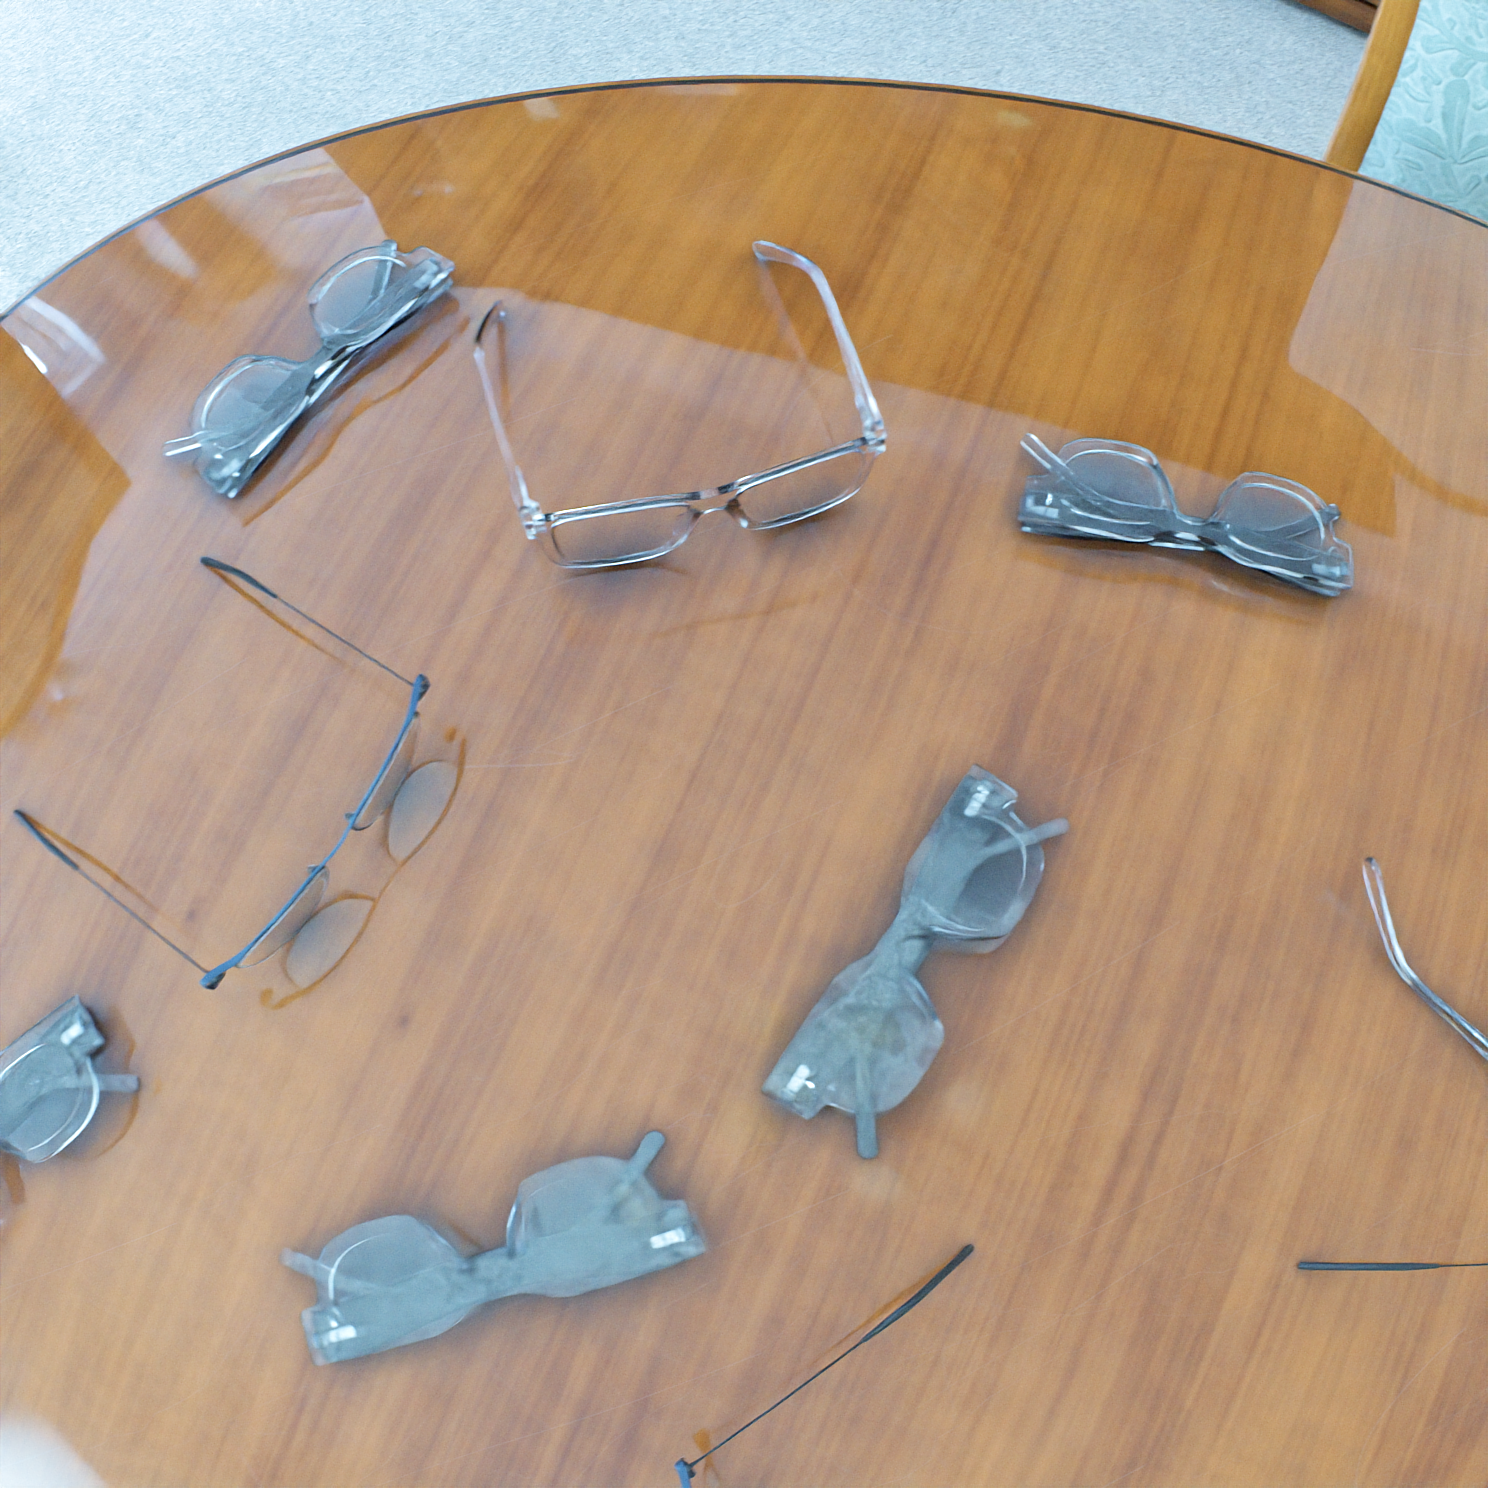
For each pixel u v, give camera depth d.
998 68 1.624
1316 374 0.591
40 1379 0.433
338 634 0.533
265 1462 0.431
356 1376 0.444
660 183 0.611
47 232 1.509
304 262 0.593
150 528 0.546
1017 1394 0.450
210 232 0.599
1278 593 0.553
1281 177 0.632
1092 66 1.636
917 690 0.533
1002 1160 0.477
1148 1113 0.484
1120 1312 0.460
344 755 0.517
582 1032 0.487
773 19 1.640
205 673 0.526
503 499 0.554
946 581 0.549
